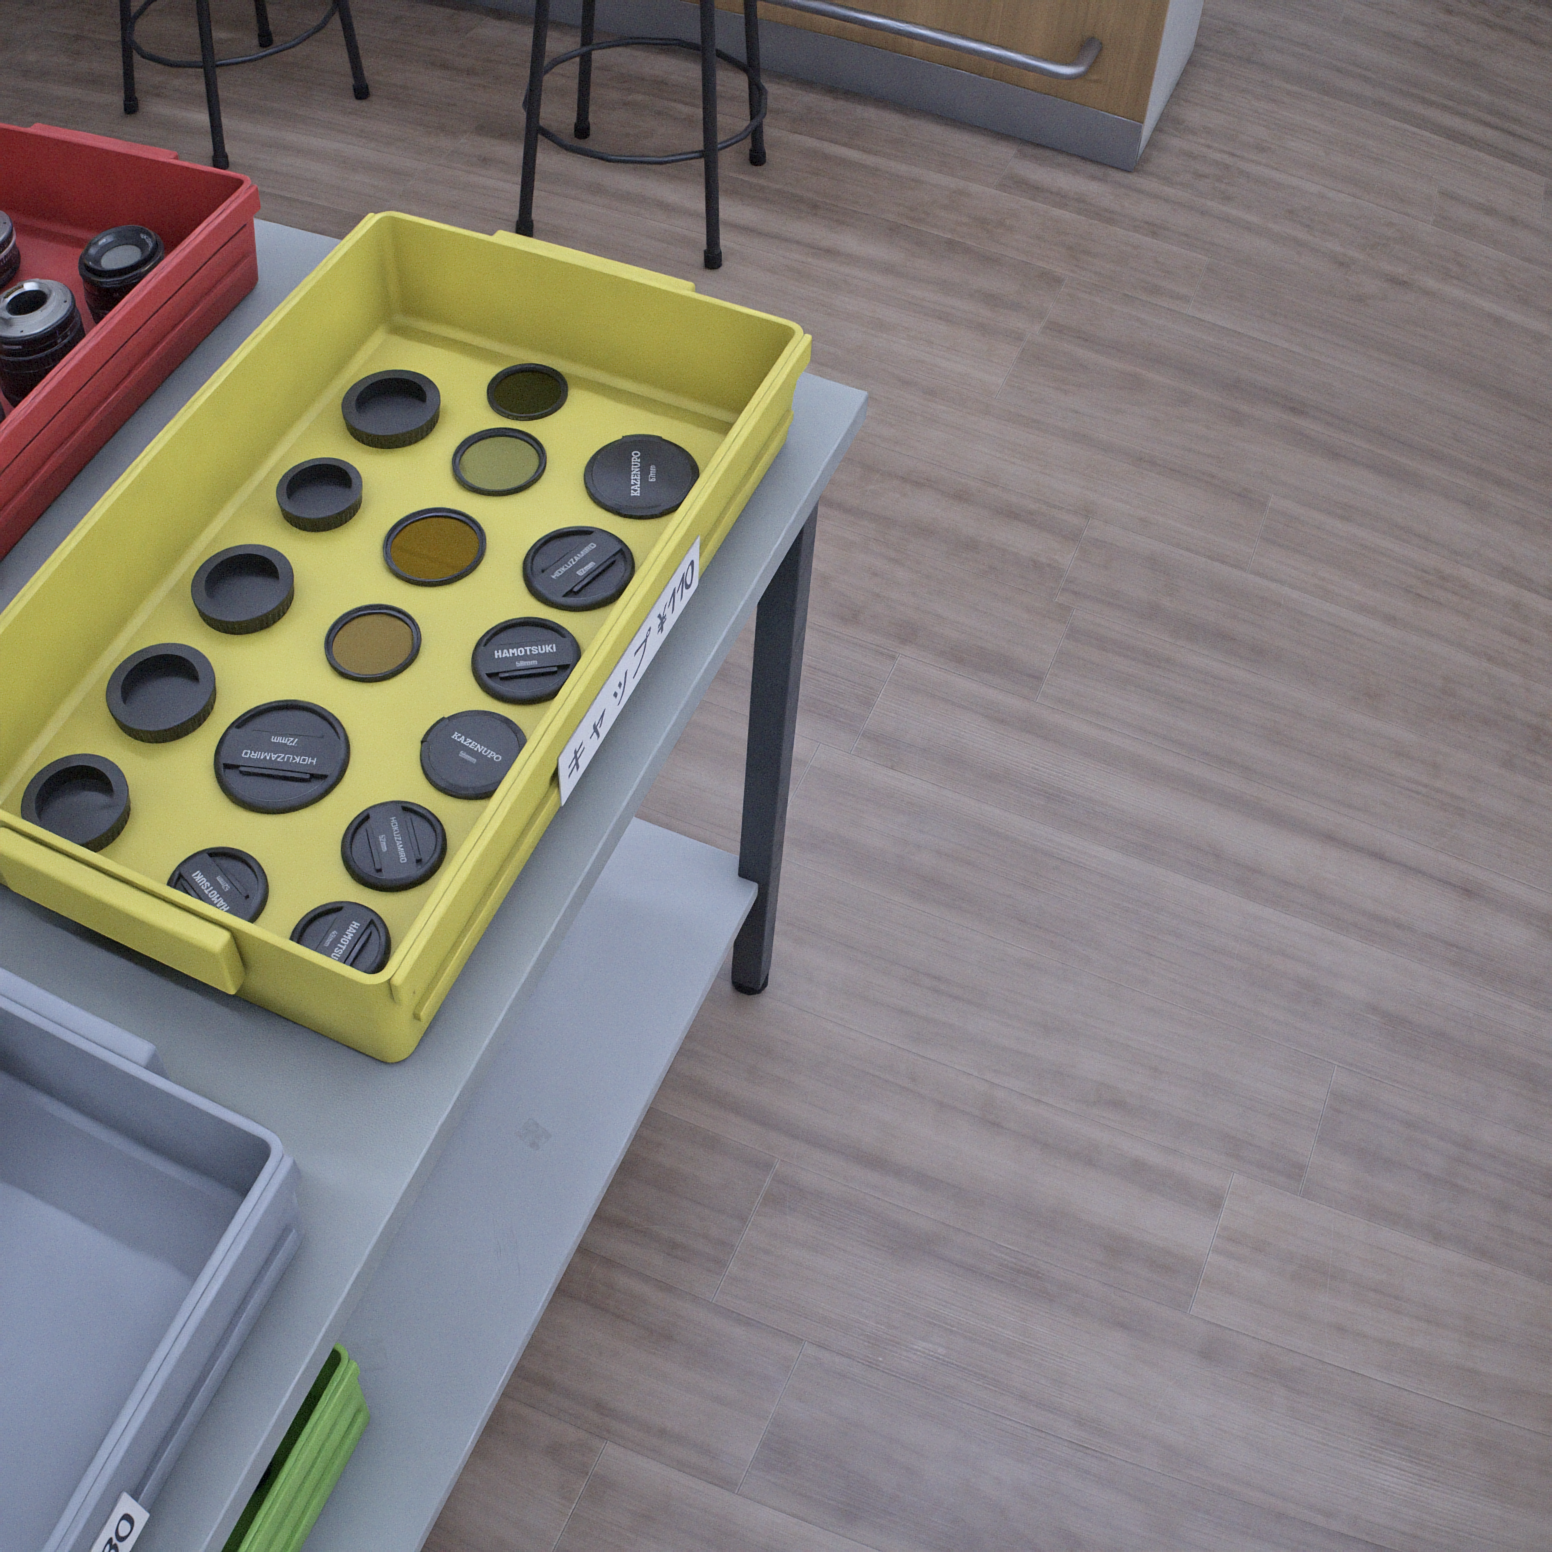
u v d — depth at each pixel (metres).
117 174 1.167
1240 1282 1.564
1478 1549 1.411
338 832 0.925
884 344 2.292
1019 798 1.871
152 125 2.551
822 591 2.026
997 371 2.274
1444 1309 1.551
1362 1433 1.478
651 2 2.669
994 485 2.146
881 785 1.871
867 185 2.509
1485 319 2.442
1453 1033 1.729
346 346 1.127
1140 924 1.787
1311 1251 1.584
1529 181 2.700
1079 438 2.207
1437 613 2.073
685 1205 1.585
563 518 1.066
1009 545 2.088
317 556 1.038
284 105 2.586
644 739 0.979
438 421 1.111
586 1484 1.427
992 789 1.876
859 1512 1.426
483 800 0.942
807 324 2.307
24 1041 0.777
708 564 1.058
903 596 2.029
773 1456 1.452
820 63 2.647
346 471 1.061
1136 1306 1.547
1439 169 2.685
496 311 1.136
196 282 1.109
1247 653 2.012
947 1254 1.570
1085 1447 1.467
